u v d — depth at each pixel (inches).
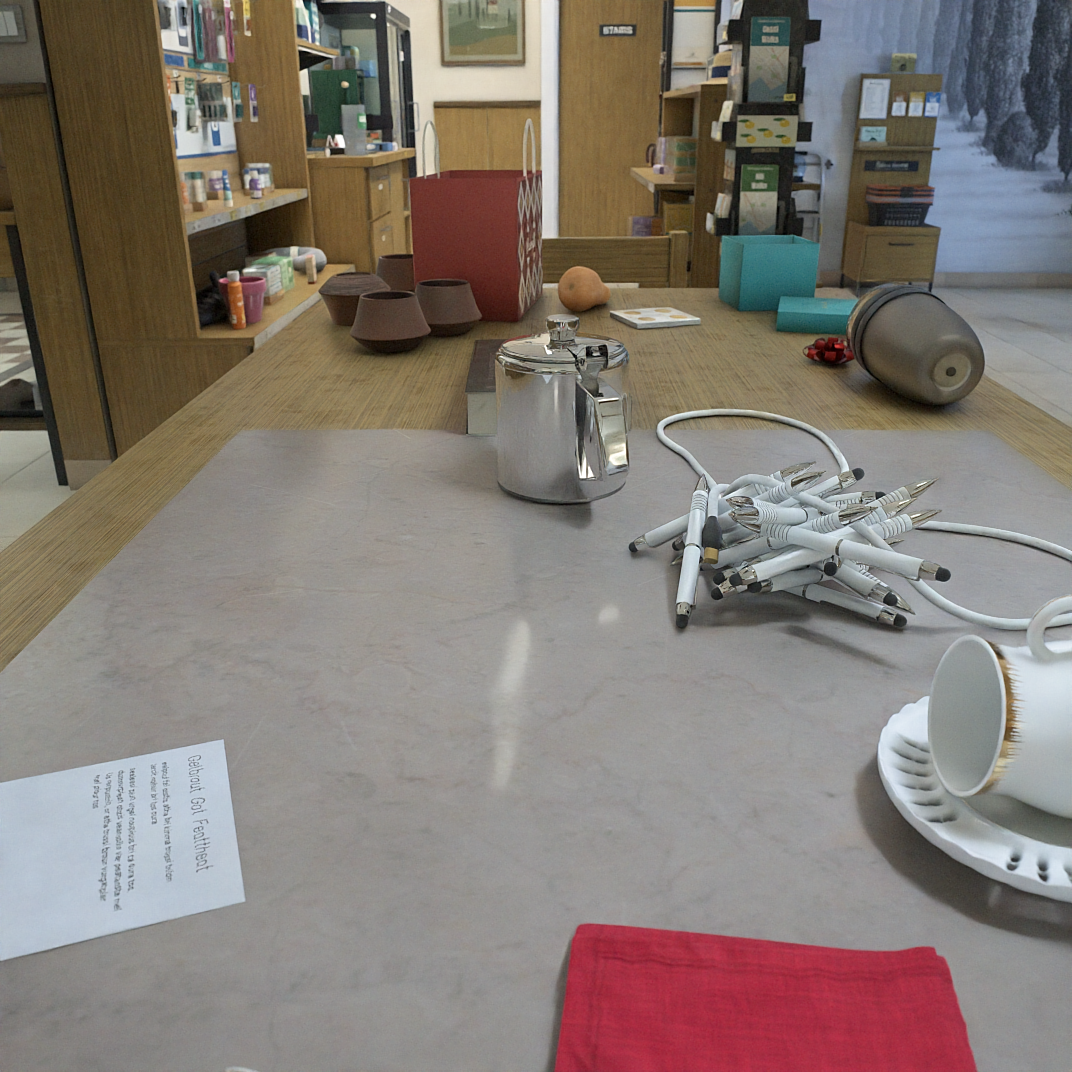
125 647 21.51
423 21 228.12
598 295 57.42
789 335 51.83
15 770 17.40
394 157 177.71
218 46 144.97
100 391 111.16
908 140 232.83
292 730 18.55
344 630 22.18
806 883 14.72
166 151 100.70
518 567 25.22
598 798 16.64
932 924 13.91
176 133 129.32
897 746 16.69
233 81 150.49
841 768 17.33
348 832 15.88
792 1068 11.42
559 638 21.78
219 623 22.52
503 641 21.67
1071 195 239.97
